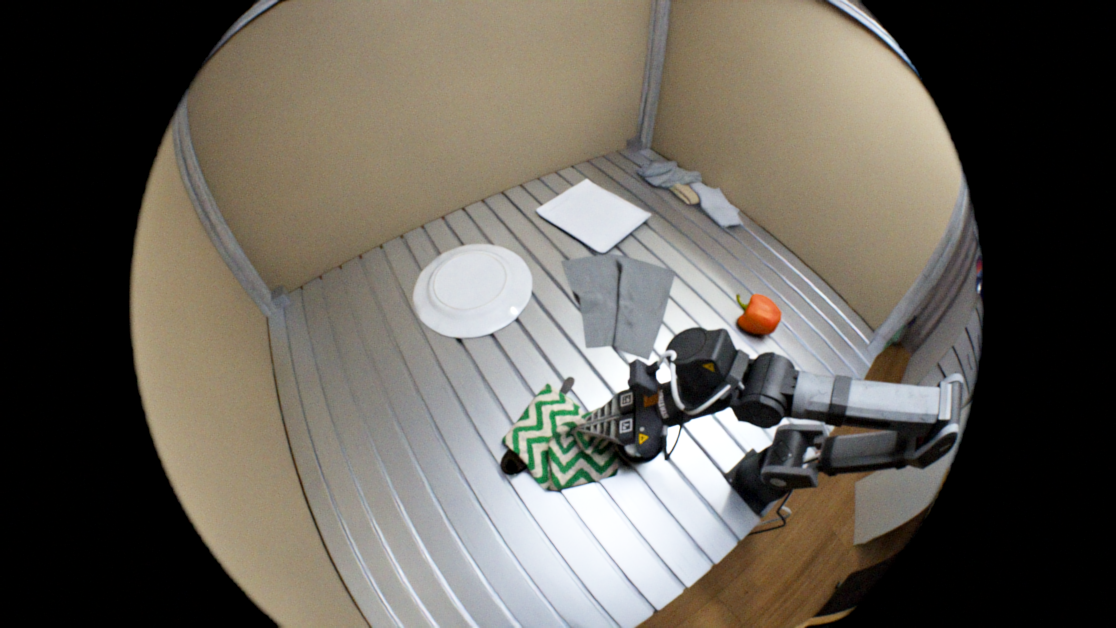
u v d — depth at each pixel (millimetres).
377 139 697
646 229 917
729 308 768
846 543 1058
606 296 781
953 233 386
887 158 517
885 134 491
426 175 836
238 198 558
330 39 477
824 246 784
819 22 467
